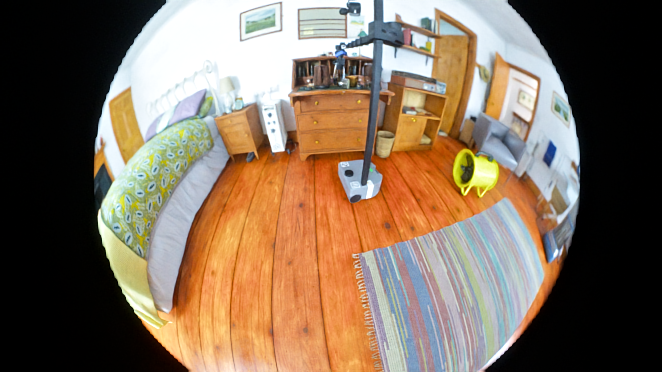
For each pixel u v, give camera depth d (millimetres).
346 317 543
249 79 1295
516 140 908
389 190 1245
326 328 493
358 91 908
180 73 877
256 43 1033
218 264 692
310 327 493
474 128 1578
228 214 1023
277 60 1228
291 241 897
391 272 725
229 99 1250
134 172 321
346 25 1039
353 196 1092
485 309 336
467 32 876
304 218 1039
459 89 1699
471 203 1068
